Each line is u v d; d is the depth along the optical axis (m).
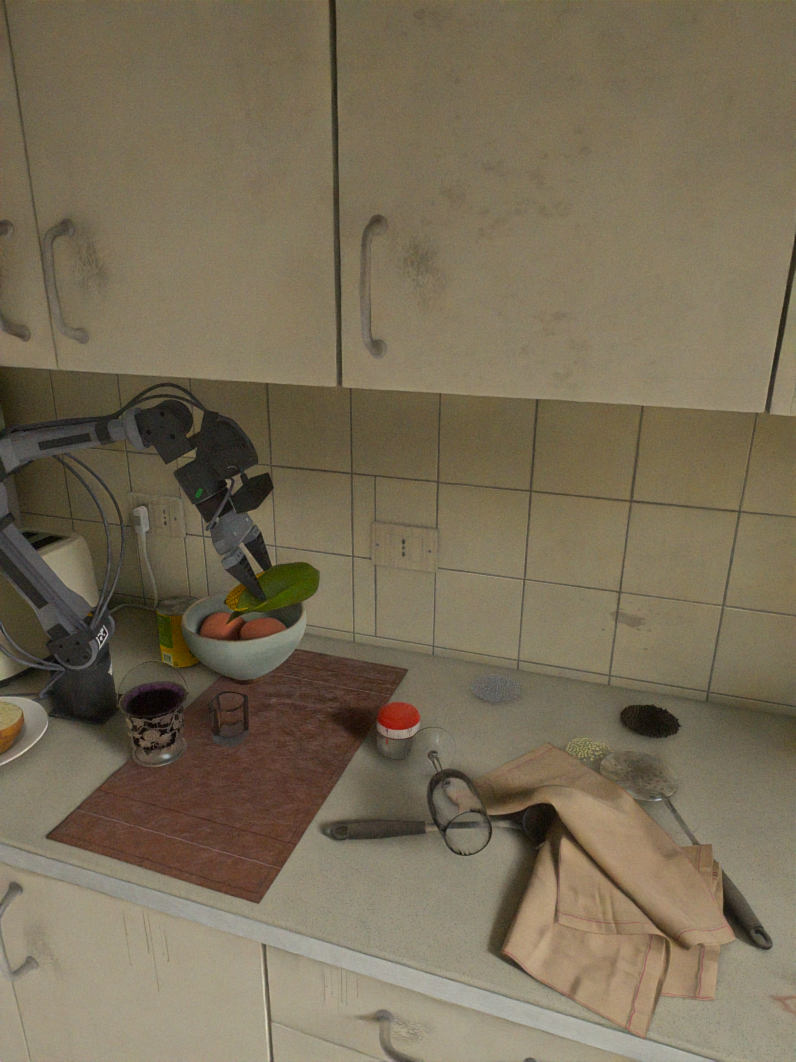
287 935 0.767
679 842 0.880
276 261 0.816
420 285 0.775
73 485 1.441
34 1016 1.014
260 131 0.776
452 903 0.792
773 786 0.977
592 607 1.181
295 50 0.739
